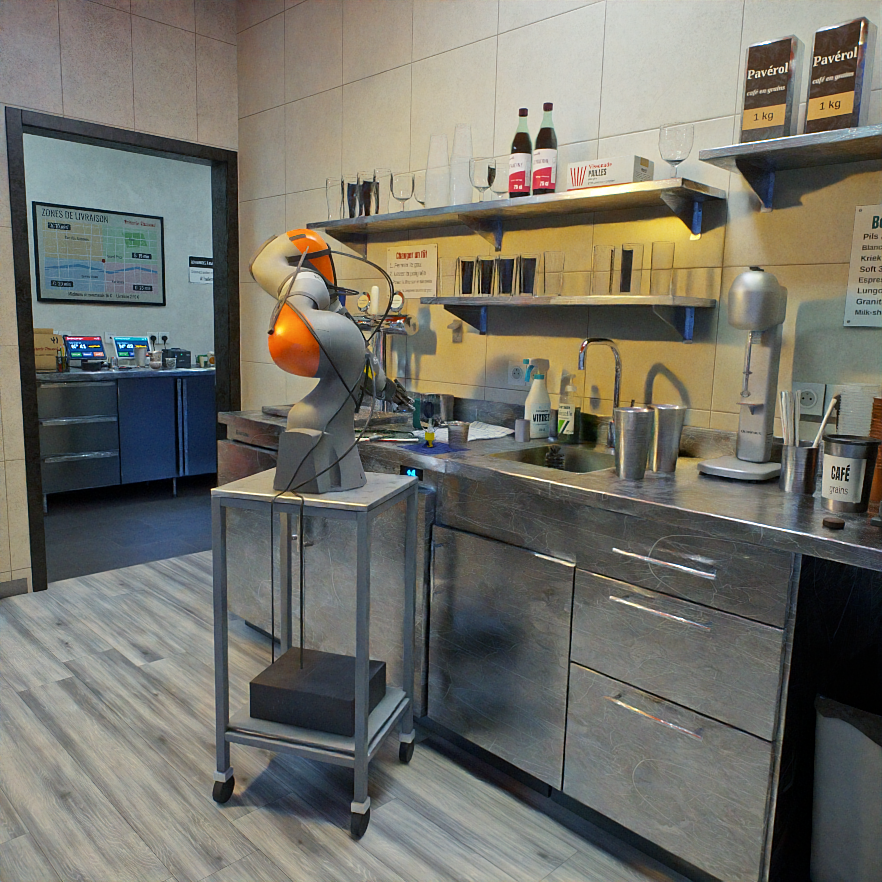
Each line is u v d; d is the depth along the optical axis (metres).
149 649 2.914
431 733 2.375
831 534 1.422
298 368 1.867
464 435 2.252
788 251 2.020
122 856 1.798
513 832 1.923
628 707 1.704
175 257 5.684
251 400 4.031
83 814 1.945
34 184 4.959
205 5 3.689
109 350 5.432
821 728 1.524
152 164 5.477
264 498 1.838
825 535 1.414
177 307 5.745
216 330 4.082
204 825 1.916
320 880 1.739
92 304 5.310
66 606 3.316
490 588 2.035
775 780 1.544
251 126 3.798
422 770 2.178
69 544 4.202
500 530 2.020
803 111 1.962
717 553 1.566
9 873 1.734
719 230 2.148
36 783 2.067
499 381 2.782
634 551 1.707
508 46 2.618
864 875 1.500
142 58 3.515
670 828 1.704
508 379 2.738
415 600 2.159
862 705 1.764
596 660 1.808
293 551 2.666
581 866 1.808
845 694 1.666
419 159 2.975
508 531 2.000
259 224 3.826
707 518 1.556
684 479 1.904
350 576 2.440
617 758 1.790
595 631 1.802
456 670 2.158
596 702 1.819
